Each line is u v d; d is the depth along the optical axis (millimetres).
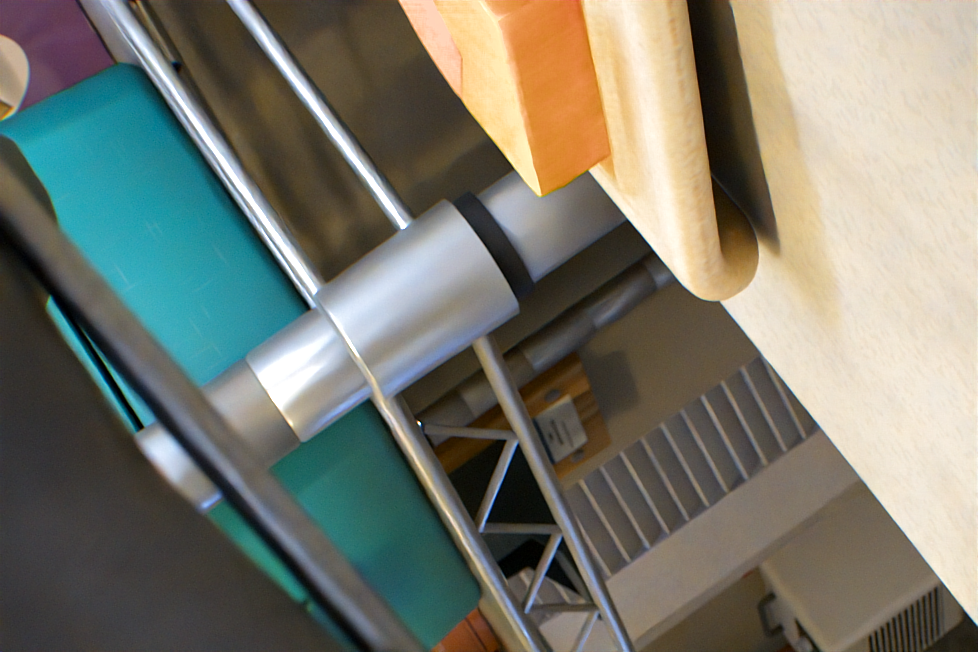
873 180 329
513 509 1607
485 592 762
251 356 536
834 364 427
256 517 80
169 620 73
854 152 329
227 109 1177
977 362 340
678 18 326
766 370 3171
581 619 3219
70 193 608
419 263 529
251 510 80
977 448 372
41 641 72
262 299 597
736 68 357
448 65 385
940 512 425
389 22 1200
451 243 529
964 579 442
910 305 354
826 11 298
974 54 260
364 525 650
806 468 3253
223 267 600
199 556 76
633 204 392
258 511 80
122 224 605
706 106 390
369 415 604
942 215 310
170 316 596
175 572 74
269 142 1222
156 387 80
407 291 529
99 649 72
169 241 603
